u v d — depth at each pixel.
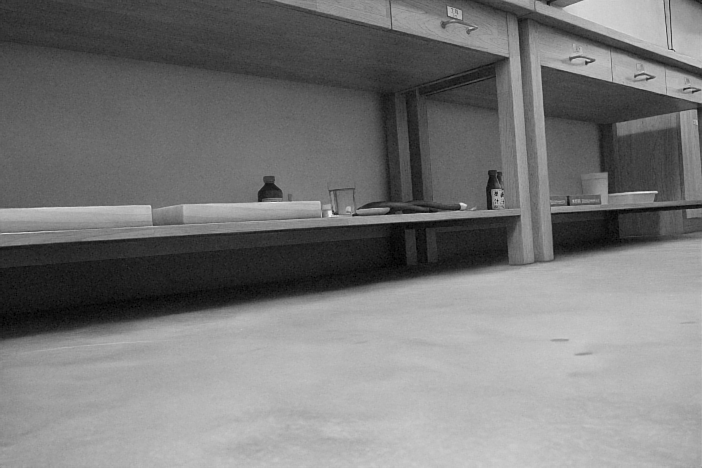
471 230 2.619
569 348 0.635
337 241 2.116
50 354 0.831
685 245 2.268
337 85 2.064
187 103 1.762
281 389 0.550
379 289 1.415
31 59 1.491
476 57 1.839
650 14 3.972
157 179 1.692
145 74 1.682
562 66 2.079
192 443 0.418
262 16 1.373
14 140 1.459
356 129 2.199
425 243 2.309
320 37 1.548
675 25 4.248
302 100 2.041
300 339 0.808
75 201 1.545
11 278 1.442
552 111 2.863
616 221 3.373
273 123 1.959
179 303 1.421
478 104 2.568
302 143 2.033
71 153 1.544
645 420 0.400
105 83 1.608
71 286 1.530
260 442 0.411
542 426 0.403
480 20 1.777
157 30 1.415
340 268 2.120
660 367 0.532
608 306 0.905
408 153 2.257
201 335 0.905
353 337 0.795
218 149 1.823
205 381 0.603
